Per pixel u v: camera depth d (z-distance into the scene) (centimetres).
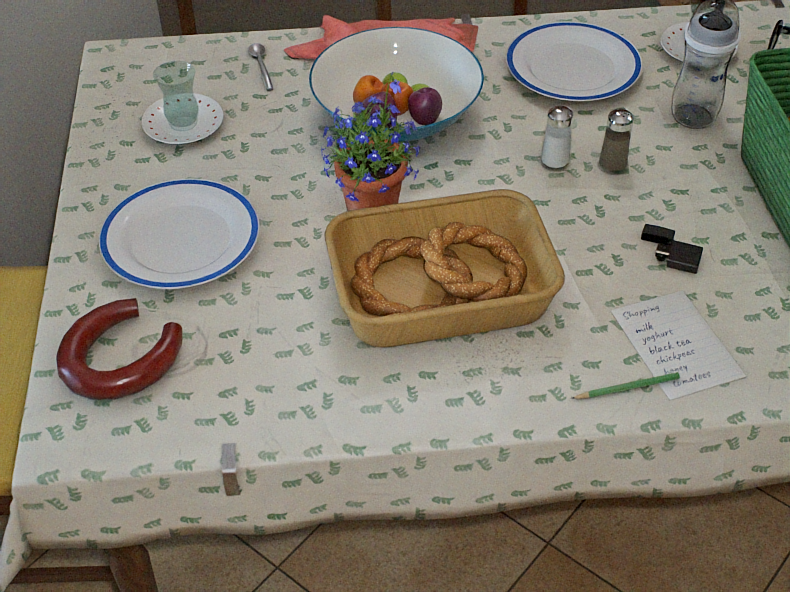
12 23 184.7
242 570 191.9
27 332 167.0
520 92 160.1
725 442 121.4
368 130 136.6
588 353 126.3
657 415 120.2
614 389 121.8
